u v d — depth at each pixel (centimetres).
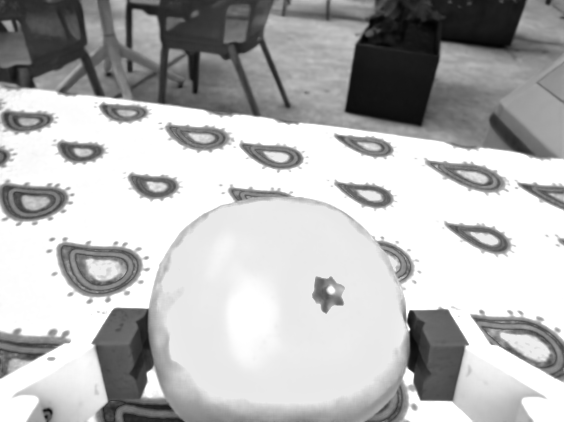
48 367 8.7
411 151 54.8
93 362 9.6
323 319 9.2
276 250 9.5
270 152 52.5
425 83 216.0
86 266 35.3
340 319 9.3
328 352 8.9
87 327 10.1
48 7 145.0
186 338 8.8
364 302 9.8
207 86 259.1
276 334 8.7
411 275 36.7
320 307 9.4
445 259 38.5
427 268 37.5
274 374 8.5
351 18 430.1
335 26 398.5
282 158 51.5
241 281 9.0
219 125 57.7
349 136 57.2
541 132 78.0
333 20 417.8
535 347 31.2
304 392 8.6
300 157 51.9
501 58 347.8
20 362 27.9
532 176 51.5
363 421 9.8
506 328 32.5
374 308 9.8
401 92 222.7
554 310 34.2
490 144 94.5
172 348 8.9
